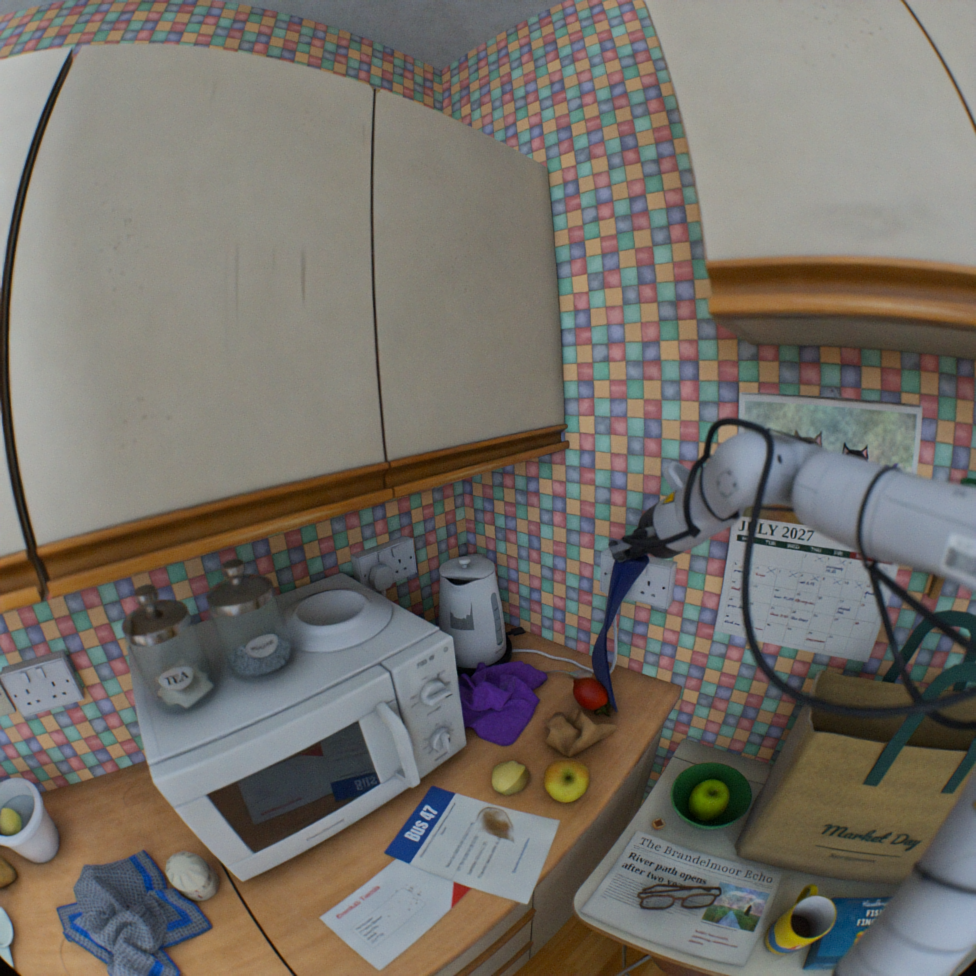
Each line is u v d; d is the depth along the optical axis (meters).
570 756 0.581
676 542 0.470
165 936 0.157
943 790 0.181
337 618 0.574
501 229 0.612
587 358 0.744
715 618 0.656
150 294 0.277
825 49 0.146
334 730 0.419
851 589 0.473
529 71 0.648
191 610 0.576
